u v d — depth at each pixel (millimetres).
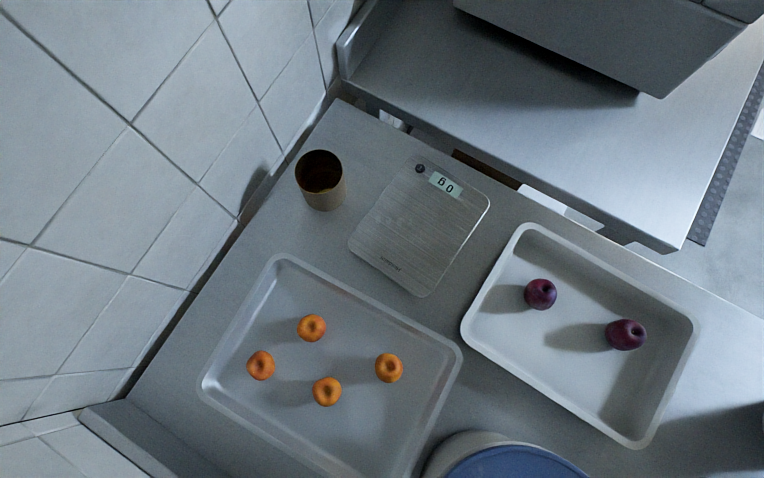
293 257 635
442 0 796
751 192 1560
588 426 595
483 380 617
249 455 603
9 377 426
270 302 656
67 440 494
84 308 473
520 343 624
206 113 485
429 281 640
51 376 486
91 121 357
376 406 610
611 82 736
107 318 521
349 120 737
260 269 674
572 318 631
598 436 591
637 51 646
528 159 705
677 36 594
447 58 762
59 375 498
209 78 459
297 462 598
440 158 711
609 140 708
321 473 557
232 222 687
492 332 630
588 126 716
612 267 612
